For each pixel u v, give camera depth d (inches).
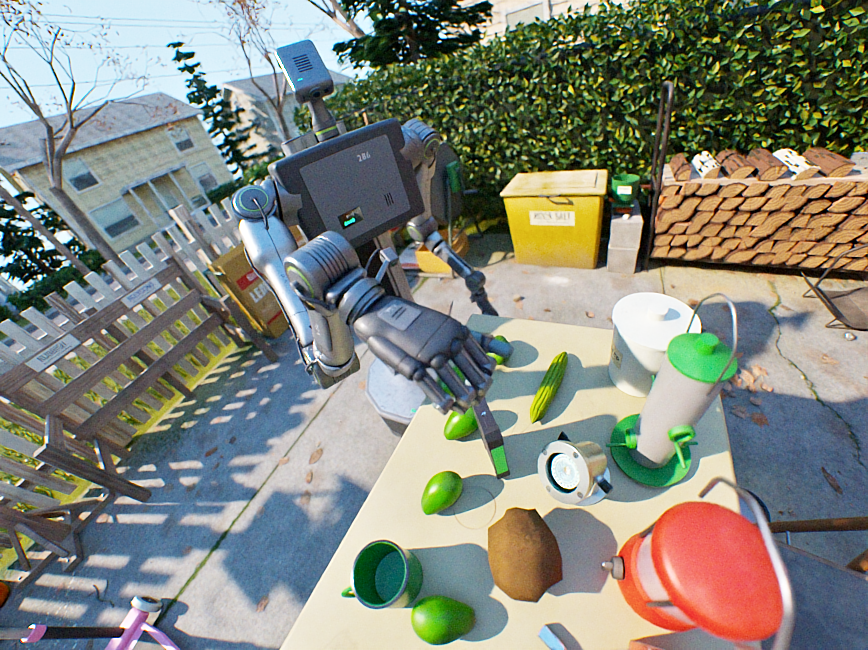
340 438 58.26
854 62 42.36
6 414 49.66
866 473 29.32
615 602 12.40
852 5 38.33
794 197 46.23
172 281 73.71
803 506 29.47
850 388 37.07
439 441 22.52
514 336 28.93
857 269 47.46
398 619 14.09
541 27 65.63
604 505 16.00
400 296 48.07
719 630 6.76
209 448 63.88
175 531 48.76
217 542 45.70
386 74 85.54
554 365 23.31
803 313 49.49
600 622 11.99
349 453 55.08
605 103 68.99
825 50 43.40
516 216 78.42
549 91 71.09
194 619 36.59
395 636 13.49
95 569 45.30
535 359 26.15
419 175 36.58
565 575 13.91
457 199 92.19
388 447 54.29
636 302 19.63
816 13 41.08
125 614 38.39
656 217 64.83
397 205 32.76
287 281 24.69
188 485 56.74
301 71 22.41
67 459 43.92
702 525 8.47
